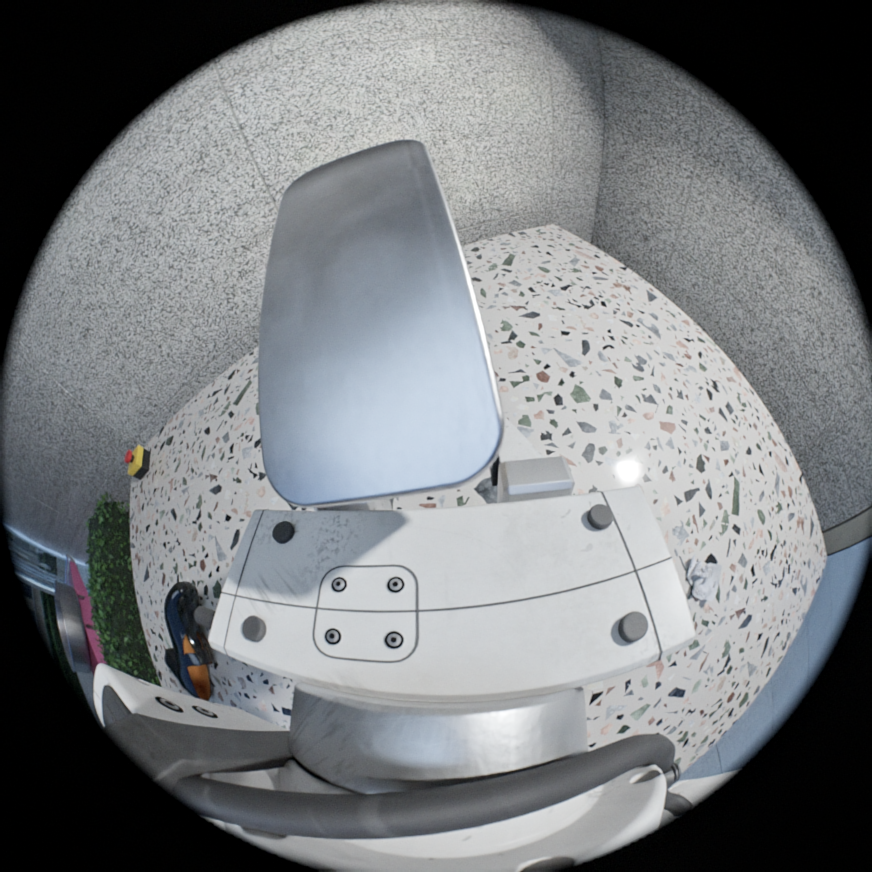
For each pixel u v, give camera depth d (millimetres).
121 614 367
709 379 394
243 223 431
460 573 51
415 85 282
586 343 465
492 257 622
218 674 283
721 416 359
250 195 382
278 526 61
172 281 413
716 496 307
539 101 367
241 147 259
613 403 406
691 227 507
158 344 501
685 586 267
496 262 609
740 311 514
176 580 371
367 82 240
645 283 531
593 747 184
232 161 277
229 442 491
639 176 534
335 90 234
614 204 738
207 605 346
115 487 651
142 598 353
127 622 374
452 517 61
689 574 269
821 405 271
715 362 408
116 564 461
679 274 692
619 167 572
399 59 190
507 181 641
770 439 311
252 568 54
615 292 521
